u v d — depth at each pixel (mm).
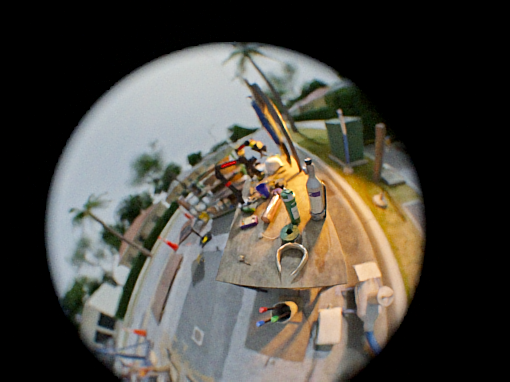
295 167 859
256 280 483
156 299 2451
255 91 313
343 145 848
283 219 607
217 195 2766
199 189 3452
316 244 397
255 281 483
